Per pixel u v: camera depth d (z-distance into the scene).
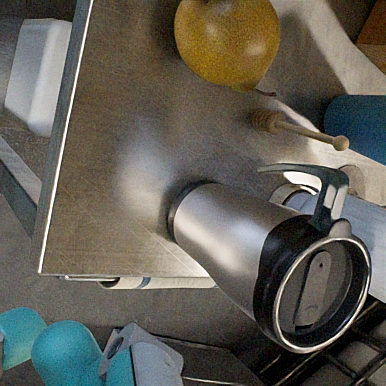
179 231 0.433
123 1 0.379
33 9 0.954
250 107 0.465
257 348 1.905
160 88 0.416
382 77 0.539
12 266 1.335
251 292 0.334
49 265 0.413
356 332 1.932
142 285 0.547
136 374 0.141
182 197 0.443
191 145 0.446
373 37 0.483
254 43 0.358
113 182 0.420
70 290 1.442
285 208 0.370
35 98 0.783
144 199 0.439
